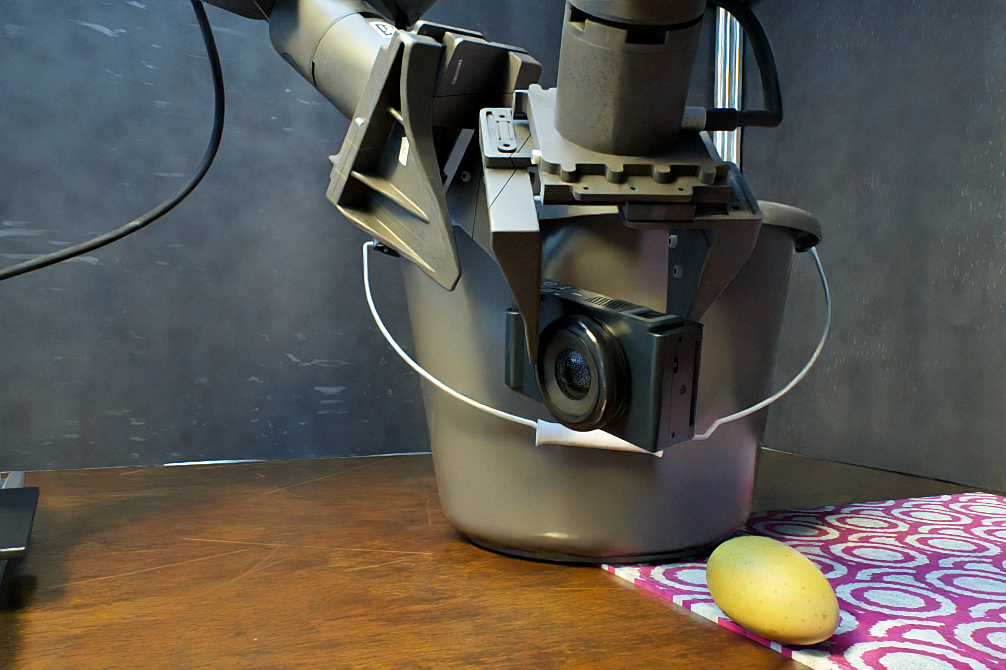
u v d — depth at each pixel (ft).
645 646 1.468
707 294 1.282
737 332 1.901
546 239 1.803
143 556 1.960
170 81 3.265
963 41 3.259
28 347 3.039
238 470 3.156
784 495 2.913
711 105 4.380
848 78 3.759
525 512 1.916
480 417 1.946
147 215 2.115
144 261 3.223
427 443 3.740
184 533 2.185
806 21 3.968
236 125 3.379
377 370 3.627
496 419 1.918
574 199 1.186
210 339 3.349
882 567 1.968
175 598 1.665
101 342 3.143
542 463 1.881
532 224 1.199
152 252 3.238
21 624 1.503
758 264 1.911
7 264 3.009
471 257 1.891
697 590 1.755
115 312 3.169
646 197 1.166
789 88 4.057
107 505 2.498
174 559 1.941
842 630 1.534
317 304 3.488
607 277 1.780
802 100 3.977
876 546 2.167
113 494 2.660
